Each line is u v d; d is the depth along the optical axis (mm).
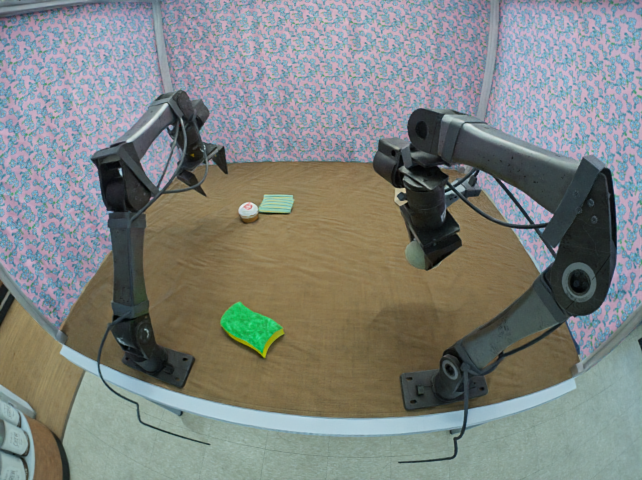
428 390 406
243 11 724
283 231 787
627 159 232
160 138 974
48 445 513
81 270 598
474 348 293
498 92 770
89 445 747
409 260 487
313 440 985
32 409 714
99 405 969
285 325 542
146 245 756
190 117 535
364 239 750
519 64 583
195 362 468
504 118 764
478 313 534
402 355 476
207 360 474
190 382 433
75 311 535
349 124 1047
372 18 728
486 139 205
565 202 136
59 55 324
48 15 191
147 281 636
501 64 696
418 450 902
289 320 552
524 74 577
